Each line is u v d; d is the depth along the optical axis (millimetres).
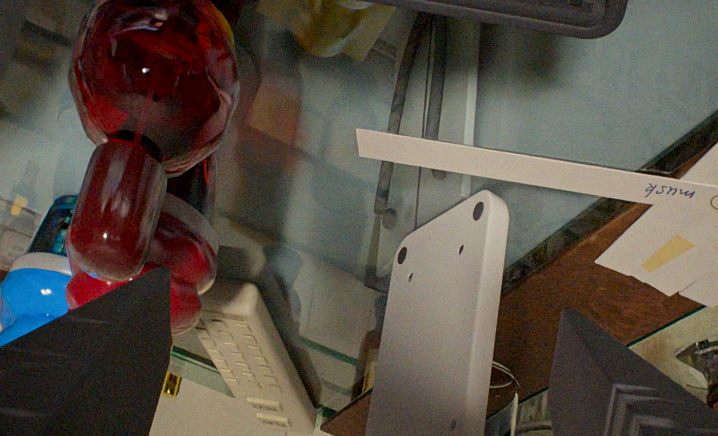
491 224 415
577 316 115
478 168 415
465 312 407
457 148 407
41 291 483
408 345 437
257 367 601
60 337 97
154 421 1601
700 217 410
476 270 410
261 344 572
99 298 106
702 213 408
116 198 333
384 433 430
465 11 321
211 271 431
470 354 394
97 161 340
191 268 420
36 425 83
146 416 113
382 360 453
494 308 404
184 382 1638
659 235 425
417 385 420
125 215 333
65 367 92
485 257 409
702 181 389
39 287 483
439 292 430
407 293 453
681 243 426
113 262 332
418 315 439
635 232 428
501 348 552
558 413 117
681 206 404
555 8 314
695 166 383
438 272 436
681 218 412
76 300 413
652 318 488
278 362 595
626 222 427
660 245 431
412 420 414
